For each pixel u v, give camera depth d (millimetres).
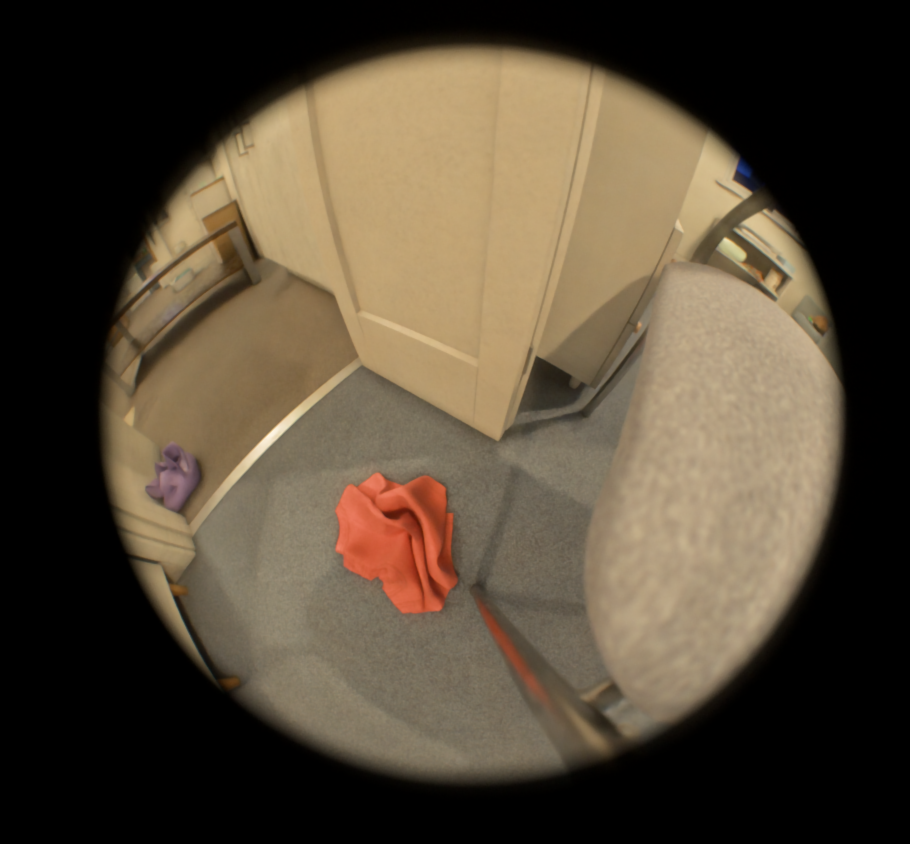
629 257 329
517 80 81
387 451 557
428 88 108
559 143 121
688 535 55
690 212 1169
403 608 376
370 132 168
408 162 195
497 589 409
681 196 197
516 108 106
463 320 363
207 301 1056
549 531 473
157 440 496
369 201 262
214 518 412
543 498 511
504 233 218
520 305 279
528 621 373
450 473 536
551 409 637
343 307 501
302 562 404
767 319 100
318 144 191
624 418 632
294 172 307
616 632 52
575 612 379
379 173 219
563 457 565
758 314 106
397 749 187
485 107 117
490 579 420
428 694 281
